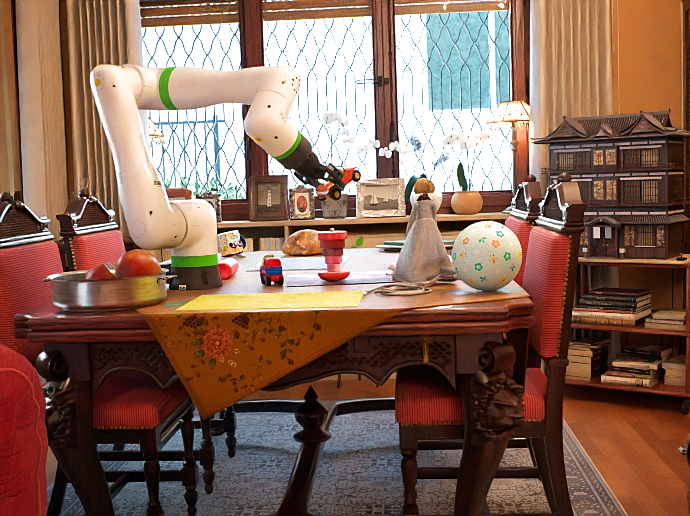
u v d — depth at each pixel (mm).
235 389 2034
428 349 2085
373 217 4762
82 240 3038
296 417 2960
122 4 4646
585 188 4095
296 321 2010
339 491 3063
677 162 3975
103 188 4757
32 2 4381
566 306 2323
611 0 4543
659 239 3904
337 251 2548
